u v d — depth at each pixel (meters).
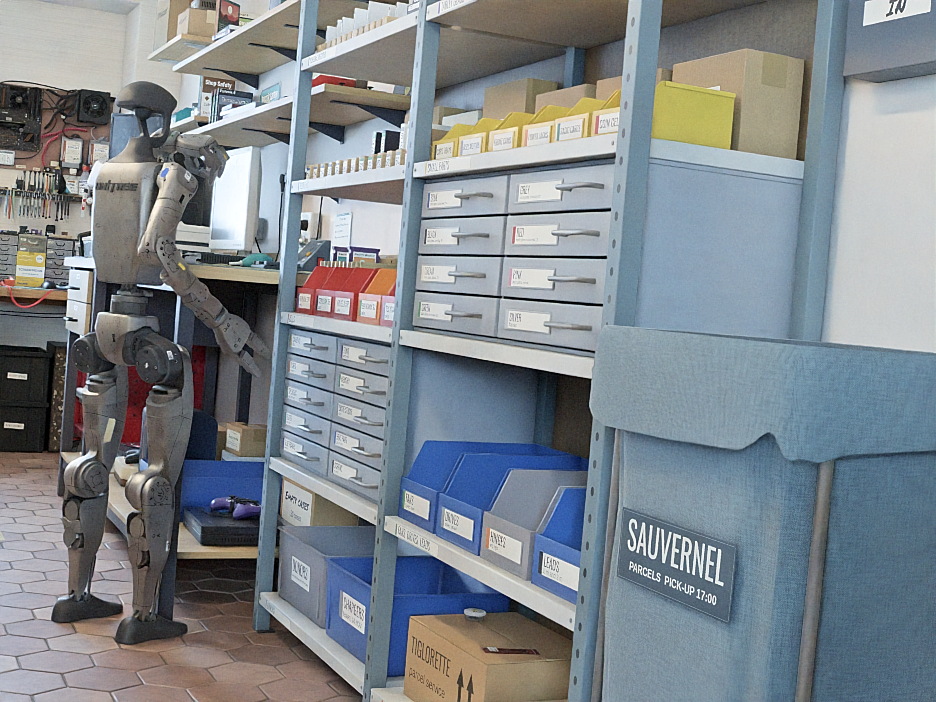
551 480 2.244
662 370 1.562
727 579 1.459
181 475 3.265
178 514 3.268
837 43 1.938
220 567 3.952
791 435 1.359
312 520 3.522
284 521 3.576
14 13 6.218
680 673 1.542
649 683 1.599
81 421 5.570
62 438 4.902
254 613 3.278
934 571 1.481
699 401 1.489
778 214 1.958
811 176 1.952
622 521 1.664
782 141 1.995
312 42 3.217
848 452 1.375
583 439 2.563
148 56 5.631
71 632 3.105
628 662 1.644
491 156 2.199
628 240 1.810
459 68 2.993
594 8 2.276
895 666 1.462
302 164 3.228
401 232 2.539
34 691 2.652
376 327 2.635
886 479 1.444
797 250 1.972
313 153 4.302
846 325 1.940
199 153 3.185
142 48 6.151
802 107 2.019
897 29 1.780
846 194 1.956
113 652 2.975
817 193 1.941
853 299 1.930
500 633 2.446
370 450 2.679
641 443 1.651
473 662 2.280
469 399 2.634
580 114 1.991
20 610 3.261
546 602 1.937
